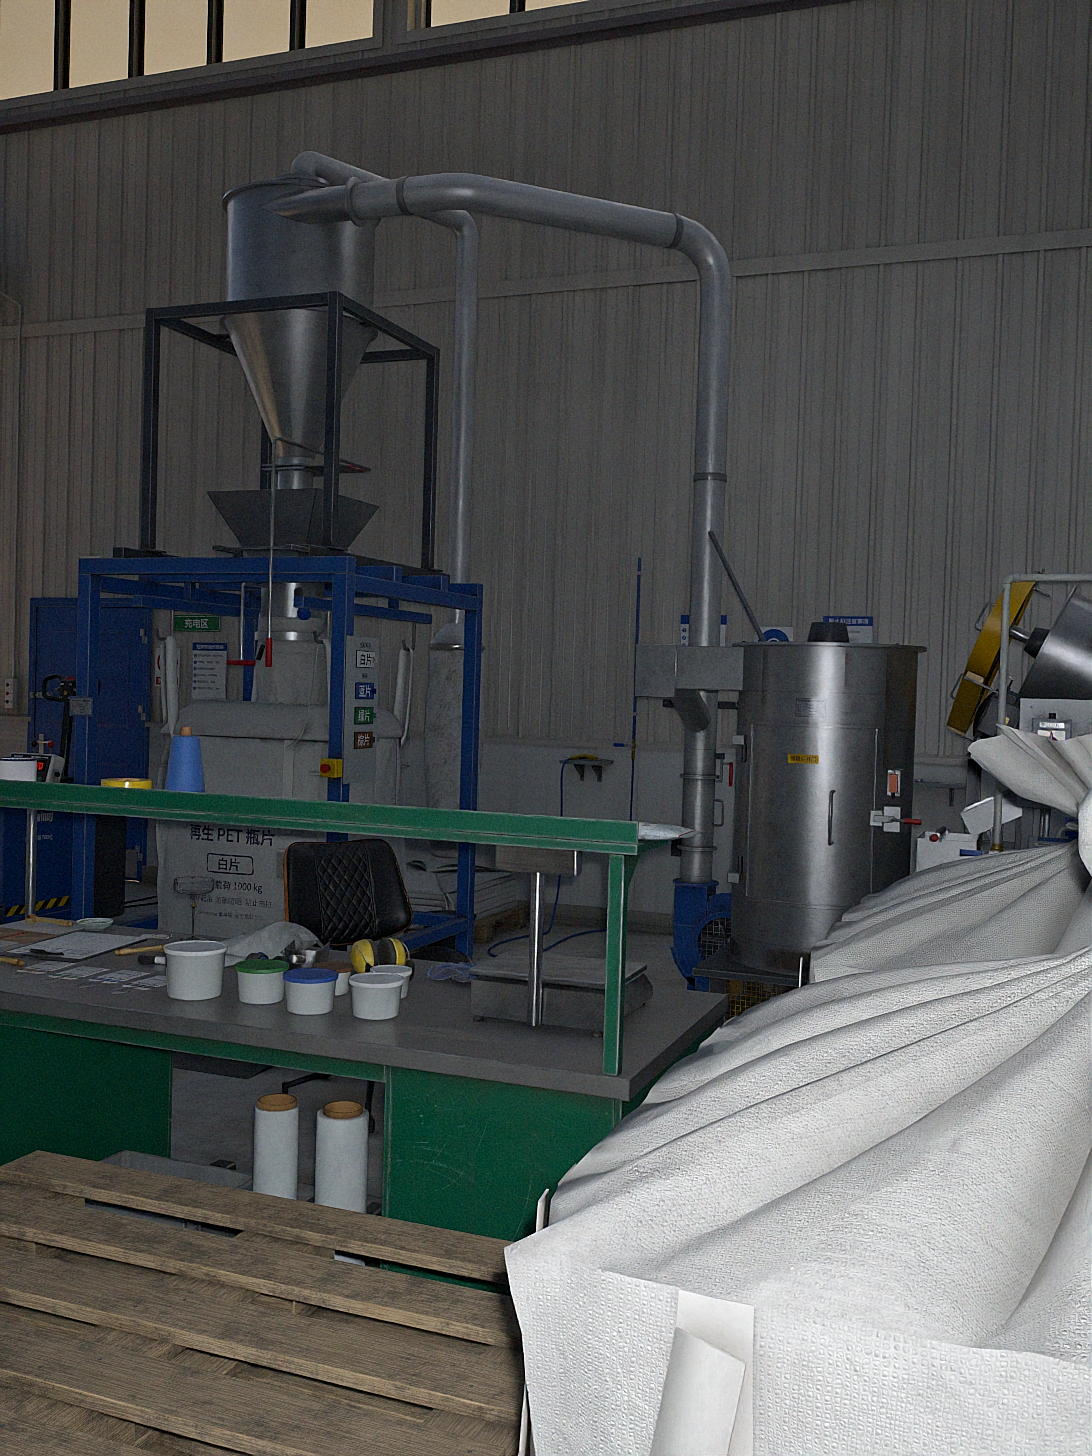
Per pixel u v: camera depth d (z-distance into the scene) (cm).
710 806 630.0
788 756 520.6
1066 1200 96.4
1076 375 759.3
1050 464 766.3
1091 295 757.1
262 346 613.5
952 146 783.3
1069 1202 96.0
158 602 609.6
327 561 555.6
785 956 522.5
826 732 514.9
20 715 1039.8
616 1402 89.1
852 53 802.0
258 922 598.2
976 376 780.3
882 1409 81.9
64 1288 180.0
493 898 823.4
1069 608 500.4
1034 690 507.0
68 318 1017.3
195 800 269.5
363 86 924.2
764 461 824.8
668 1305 87.4
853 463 806.7
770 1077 113.9
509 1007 272.3
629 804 859.8
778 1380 84.5
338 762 551.0
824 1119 101.6
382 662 925.2
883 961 199.5
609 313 861.6
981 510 780.3
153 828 995.4
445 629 711.9
